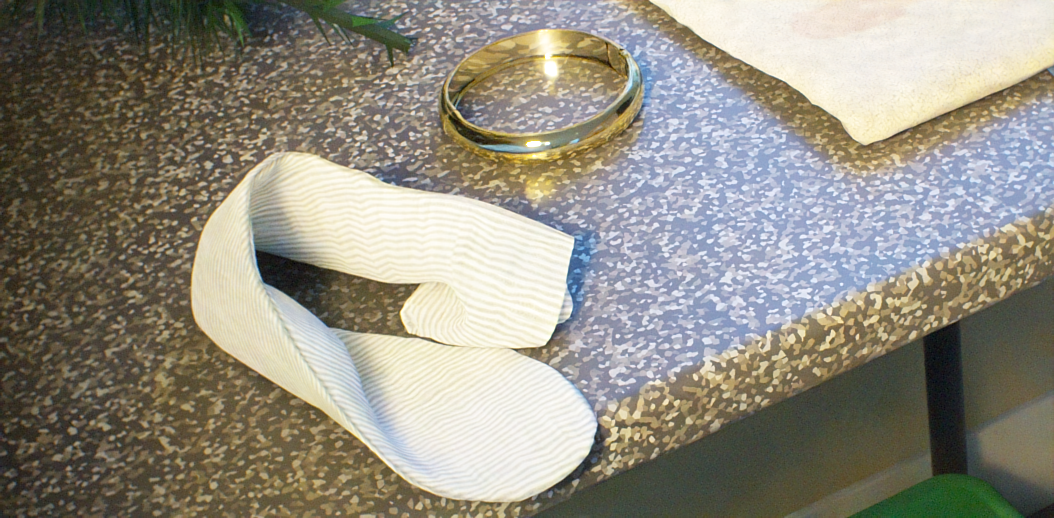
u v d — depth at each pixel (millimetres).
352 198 691
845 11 790
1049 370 1627
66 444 677
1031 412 1628
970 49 759
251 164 774
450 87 783
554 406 662
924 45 768
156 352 705
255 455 665
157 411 684
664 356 680
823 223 719
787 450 1542
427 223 679
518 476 645
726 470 1524
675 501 1515
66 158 788
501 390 670
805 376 692
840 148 747
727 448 1514
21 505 660
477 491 640
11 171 785
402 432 661
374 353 689
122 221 757
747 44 781
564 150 751
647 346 684
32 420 687
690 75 787
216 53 828
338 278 723
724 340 682
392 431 661
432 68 806
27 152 793
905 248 706
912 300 698
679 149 756
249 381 690
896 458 1596
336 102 796
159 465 666
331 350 658
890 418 1574
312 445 666
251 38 833
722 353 679
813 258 707
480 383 674
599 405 667
